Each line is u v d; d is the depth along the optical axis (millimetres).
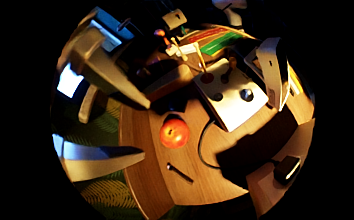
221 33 256
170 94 259
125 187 92
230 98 114
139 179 115
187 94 227
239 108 102
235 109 105
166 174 173
